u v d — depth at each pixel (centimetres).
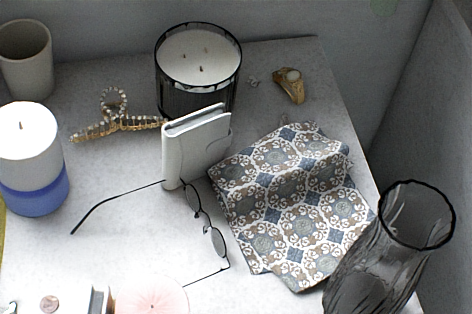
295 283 71.6
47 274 70.1
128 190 76.7
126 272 71.2
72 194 75.7
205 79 77.0
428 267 105.3
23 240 72.0
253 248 73.5
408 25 97.3
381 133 116.5
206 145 73.4
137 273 71.3
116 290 70.0
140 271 71.4
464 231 92.8
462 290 95.4
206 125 70.0
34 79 78.1
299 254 73.6
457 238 95.0
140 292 59.6
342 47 98.3
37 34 79.6
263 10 88.2
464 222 92.5
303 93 85.1
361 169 81.5
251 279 72.2
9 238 72.0
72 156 78.5
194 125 69.3
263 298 71.1
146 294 59.5
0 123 66.3
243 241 74.3
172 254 72.9
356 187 79.1
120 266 71.5
